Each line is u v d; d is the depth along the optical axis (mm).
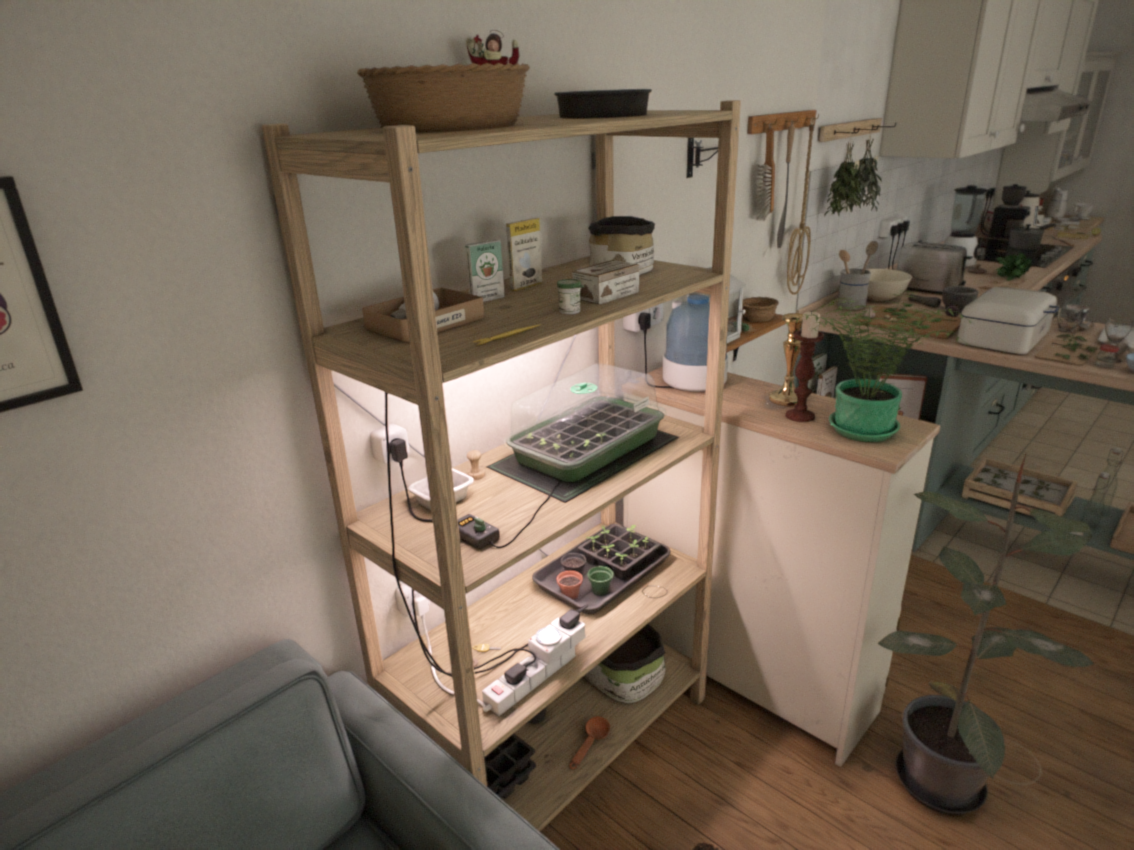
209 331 1345
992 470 3099
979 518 1738
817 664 2070
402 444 1655
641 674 2168
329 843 1486
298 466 1553
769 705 2249
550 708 2188
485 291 1619
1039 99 3444
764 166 2483
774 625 2130
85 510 1273
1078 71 4077
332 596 1709
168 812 1234
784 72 2516
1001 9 2962
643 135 1811
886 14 2948
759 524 2047
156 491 1352
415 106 1212
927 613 2724
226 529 1473
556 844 1948
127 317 1241
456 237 1694
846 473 1812
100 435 1259
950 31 2918
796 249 2841
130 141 1176
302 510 1589
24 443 1181
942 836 1931
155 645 1429
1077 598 2771
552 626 1822
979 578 1868
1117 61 4838
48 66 1077
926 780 1973
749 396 2117
